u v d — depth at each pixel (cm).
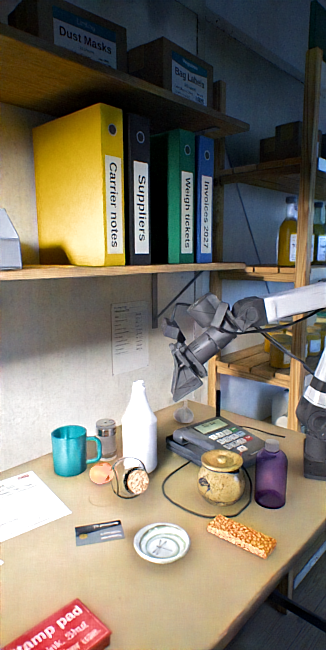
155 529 75.8
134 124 84.7
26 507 85.2
